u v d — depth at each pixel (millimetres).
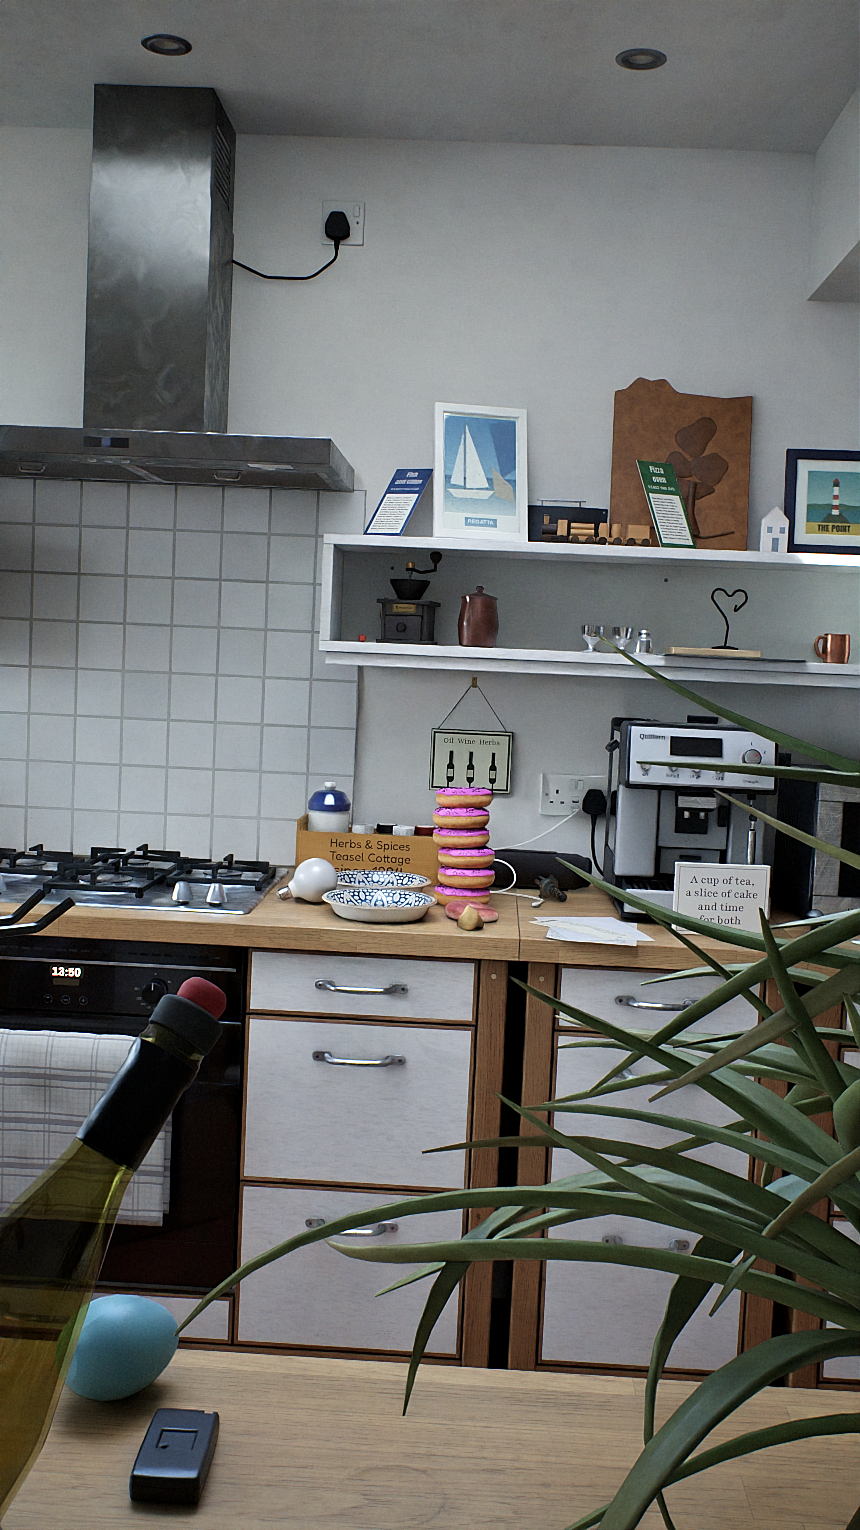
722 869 2492
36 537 3029
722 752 2592
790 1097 874
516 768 3031
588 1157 375
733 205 2934
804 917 2648
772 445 2964
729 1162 2427
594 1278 2450
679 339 2957
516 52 2503
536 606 2997
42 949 2446
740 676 2803
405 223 2962
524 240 2955
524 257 2957
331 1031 2438
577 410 2975
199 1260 2473
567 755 3025
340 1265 2466
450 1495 799
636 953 2393
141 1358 865
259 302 2985
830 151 2781
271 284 2981
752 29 2371
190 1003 633
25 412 3020
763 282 2942
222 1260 2471
